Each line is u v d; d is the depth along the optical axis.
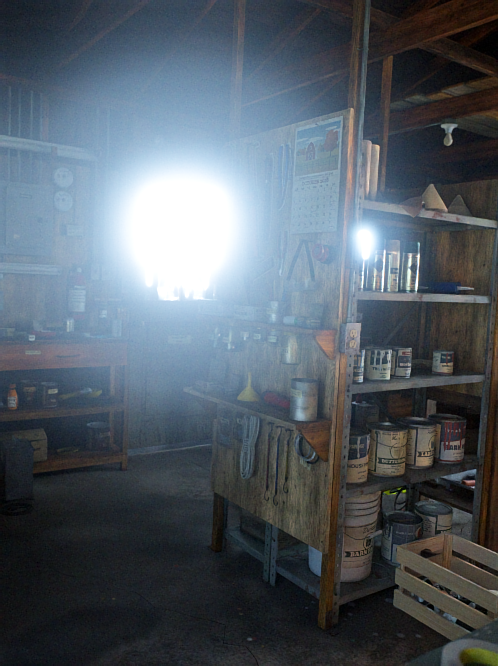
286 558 2.700
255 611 2.444
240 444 2.732
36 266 3.920
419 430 2.653
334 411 2.253
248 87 4.131
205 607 2.457
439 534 2.657
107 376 4.278
